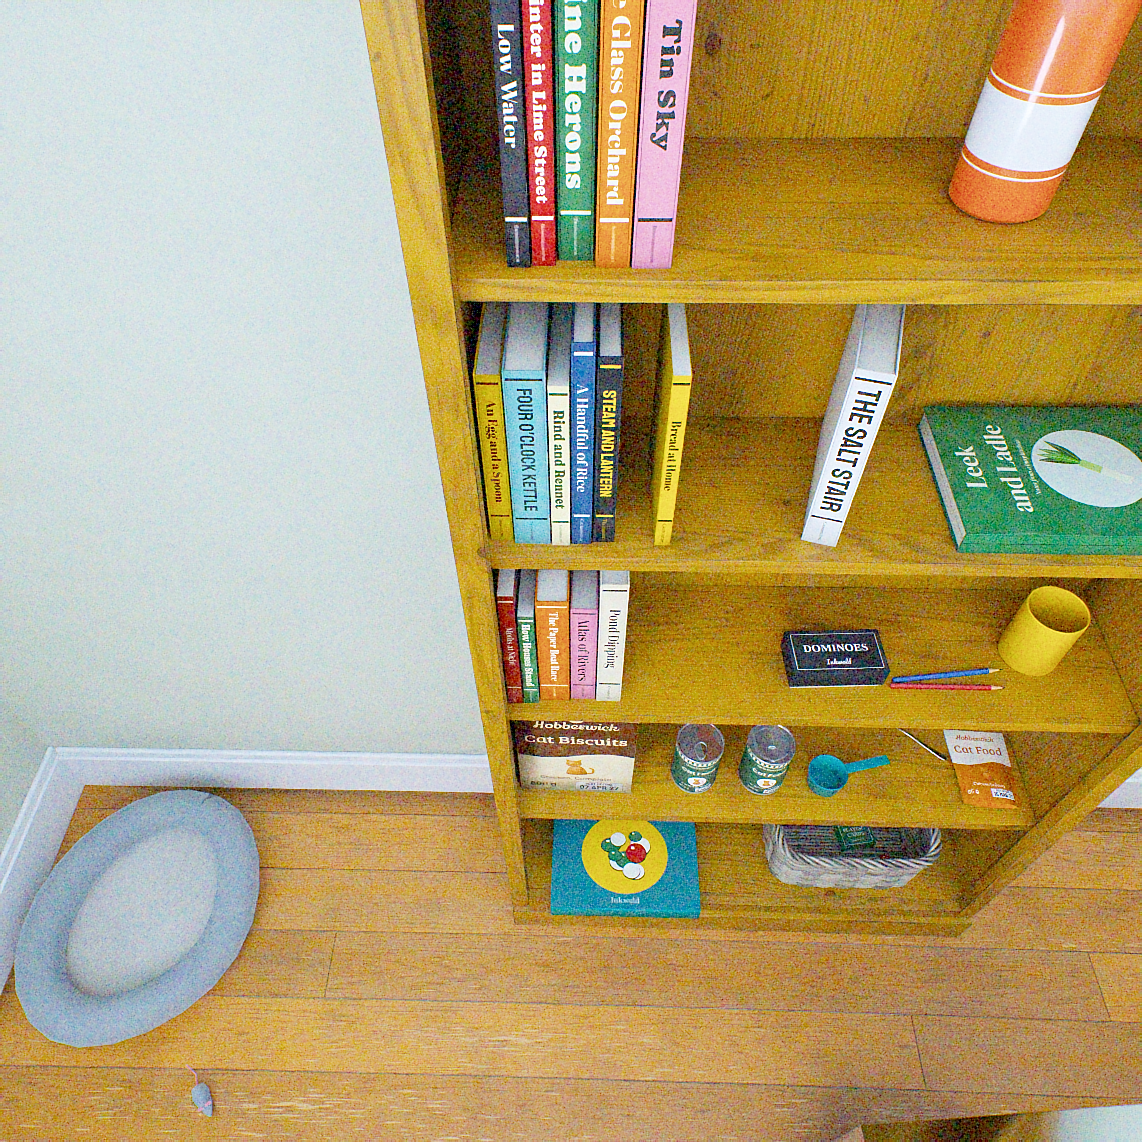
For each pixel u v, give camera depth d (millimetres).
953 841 1693
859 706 1152
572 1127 1520
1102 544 879
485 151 765
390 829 1852
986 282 638
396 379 1041
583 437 792
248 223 891
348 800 1893
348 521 1243
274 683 1598
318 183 856
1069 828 1318
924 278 640
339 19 743
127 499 1220
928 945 1699
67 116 814
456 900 1759
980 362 959
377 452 1136
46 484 1201
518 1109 1537
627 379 989
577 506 863
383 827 1855
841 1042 1597
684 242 673
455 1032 1612
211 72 779
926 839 1597
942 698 1158
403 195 568
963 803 1406
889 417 1023
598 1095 1549
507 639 1041
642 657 1202
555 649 1066
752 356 960
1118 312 906
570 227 638
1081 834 1833
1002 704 1152
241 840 1727
